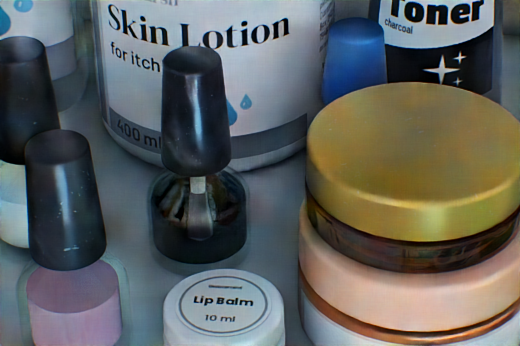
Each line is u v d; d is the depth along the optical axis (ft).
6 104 1.215
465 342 1.125
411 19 1.334
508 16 1.659
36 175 1.083
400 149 1.117
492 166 1.097
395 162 1.103
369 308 1.115
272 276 1.272
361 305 1.117
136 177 1.399
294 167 1.410
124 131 1.400
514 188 1.092
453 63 1.350
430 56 1.346
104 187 1.386
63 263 1.119
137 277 1.273
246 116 1.352
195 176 1.221
